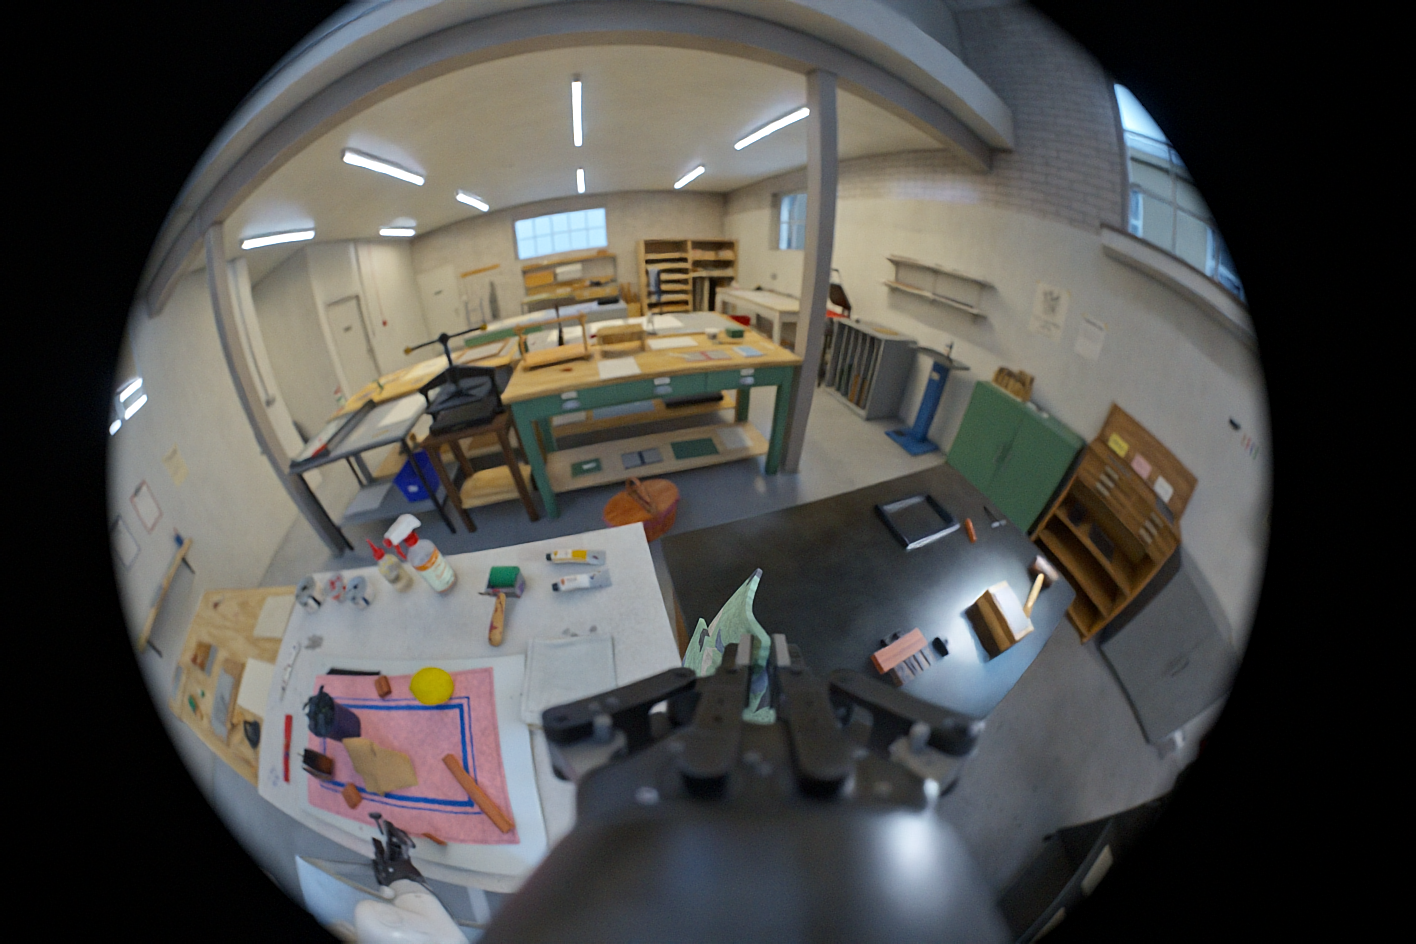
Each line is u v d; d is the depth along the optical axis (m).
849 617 0.580
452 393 1.531
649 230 5.738
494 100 0.984
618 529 0.789
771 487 2.285
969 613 0.535
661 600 0.634
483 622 0.564
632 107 1.592
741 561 0.710
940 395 2.425
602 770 0.054
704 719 0.071
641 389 1.710
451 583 0.612
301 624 0.419
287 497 1.744
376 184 1.349
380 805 0.186
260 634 0.344
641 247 5.443
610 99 1.400
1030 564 0.600
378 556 0.519
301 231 1.099
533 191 3.874
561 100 1.269
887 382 2.873
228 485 0.886
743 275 5.907
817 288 1.589
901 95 0.772
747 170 3.666
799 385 1.975
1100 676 0.656
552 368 1.765
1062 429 1.287
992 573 0.606
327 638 0.425
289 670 0.300
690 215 5.723
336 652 0.408
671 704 0.100
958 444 2.107
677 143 2.578
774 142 2.381
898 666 0.460
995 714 0.852
